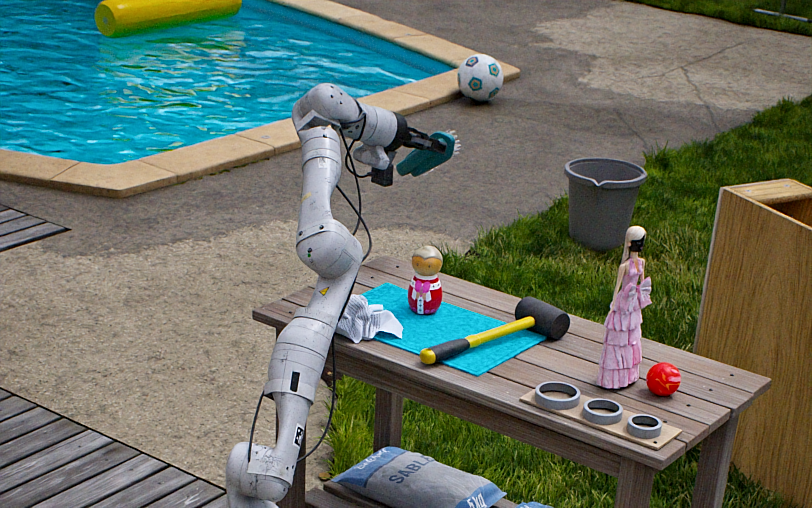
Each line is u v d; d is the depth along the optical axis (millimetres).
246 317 4551
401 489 2989
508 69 7327
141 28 7981
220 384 4131
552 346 2708
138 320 4487
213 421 3933
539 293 4818
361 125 2736
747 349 3682
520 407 2482
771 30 8640
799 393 3547
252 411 3996
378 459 3095
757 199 3574
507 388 2543
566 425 2435
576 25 8474
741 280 3648
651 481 2449
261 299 4682
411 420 4005
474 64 6767
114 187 5445
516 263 5054
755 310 3625
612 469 2455
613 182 5004
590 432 2414
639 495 2430
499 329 2681
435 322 2765
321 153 2610
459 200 5638
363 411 4007
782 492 3679
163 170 5646
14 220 5168
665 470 3699
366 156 2819
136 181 5516
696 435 2427
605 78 7424
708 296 3774
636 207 5619
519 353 2670
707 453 2704
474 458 3831
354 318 2691
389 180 2855
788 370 3564
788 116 6867
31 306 4536
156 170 5642
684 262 5163
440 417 3965
